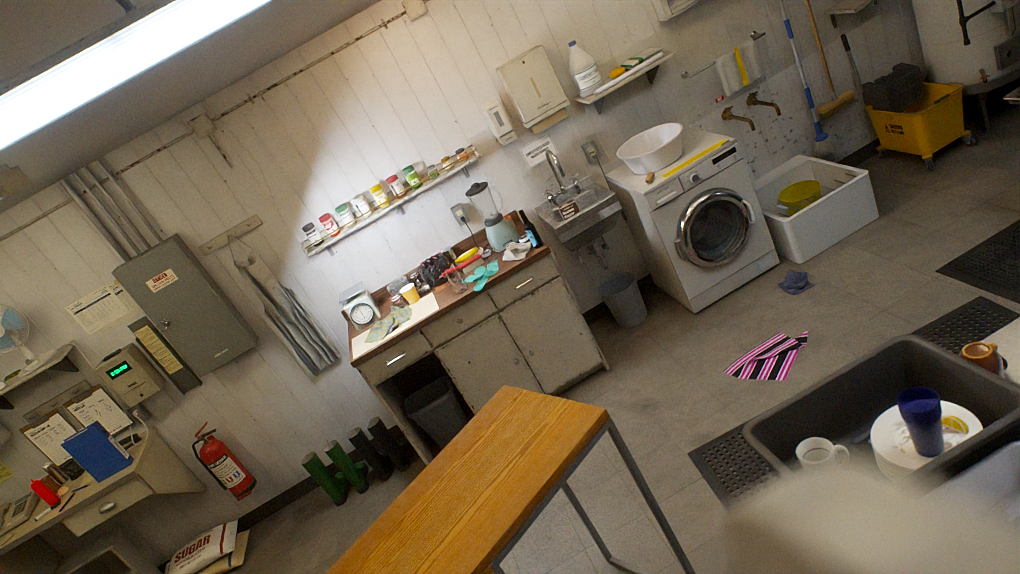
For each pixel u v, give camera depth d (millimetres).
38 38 2065
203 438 4015
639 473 2207
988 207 3630
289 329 3979
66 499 3705
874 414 1795
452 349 3695
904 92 4230
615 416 3631
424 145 3881
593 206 3866
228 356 3887
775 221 3961
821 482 113
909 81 4219
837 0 4207
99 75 1478
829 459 120
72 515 3616
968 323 3023
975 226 3552
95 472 3660
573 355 3893
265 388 4121
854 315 3420
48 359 3586
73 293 3681
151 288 3663
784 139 4432
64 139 2979
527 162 4056
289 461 4317
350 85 3681
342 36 3592
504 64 3806
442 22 3690
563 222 3873
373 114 3758
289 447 4286
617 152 4002
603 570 2847
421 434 4165
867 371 1759
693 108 4207
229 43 2971
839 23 4261
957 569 77
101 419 3899
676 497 2988
